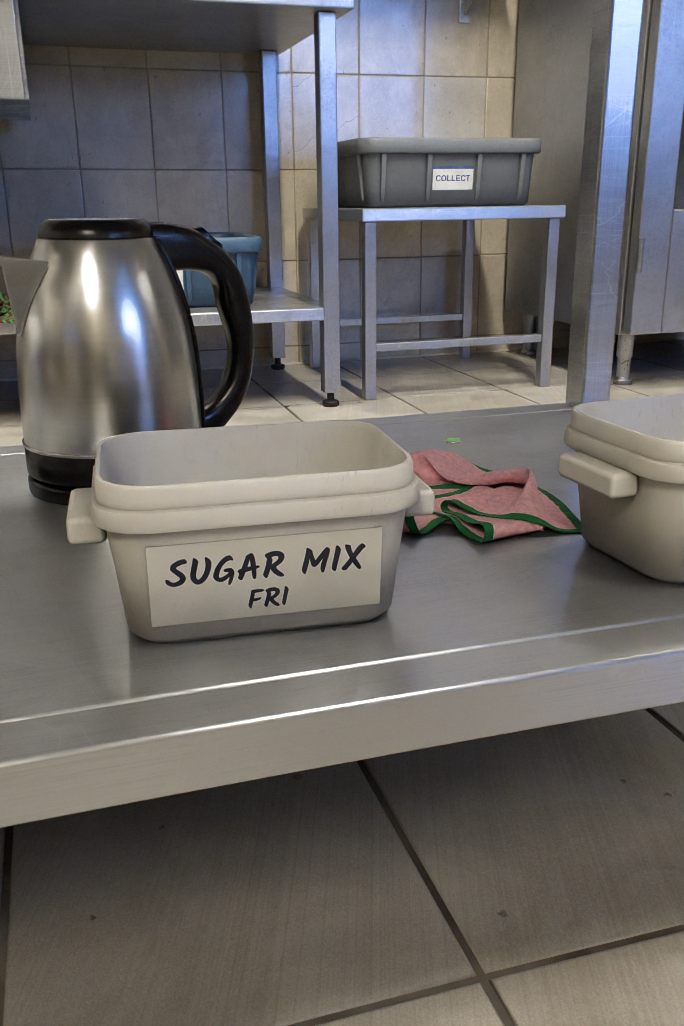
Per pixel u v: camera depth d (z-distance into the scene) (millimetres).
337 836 756
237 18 2119
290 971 626
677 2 2181
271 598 543
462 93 2841
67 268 750
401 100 2795
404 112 2808
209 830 765
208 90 2634
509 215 2345
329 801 800
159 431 620
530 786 818
